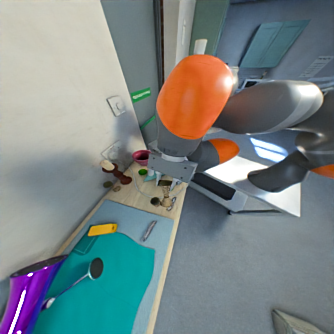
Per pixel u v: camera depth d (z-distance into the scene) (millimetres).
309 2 1720
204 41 908
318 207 1207
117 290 312
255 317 683
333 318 678
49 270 282
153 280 327
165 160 248
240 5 1897
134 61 684
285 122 190
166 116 164
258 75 2639
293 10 1812
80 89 298
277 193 652
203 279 807
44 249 344
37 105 230
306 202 1252
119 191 574
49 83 237
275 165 597
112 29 489
